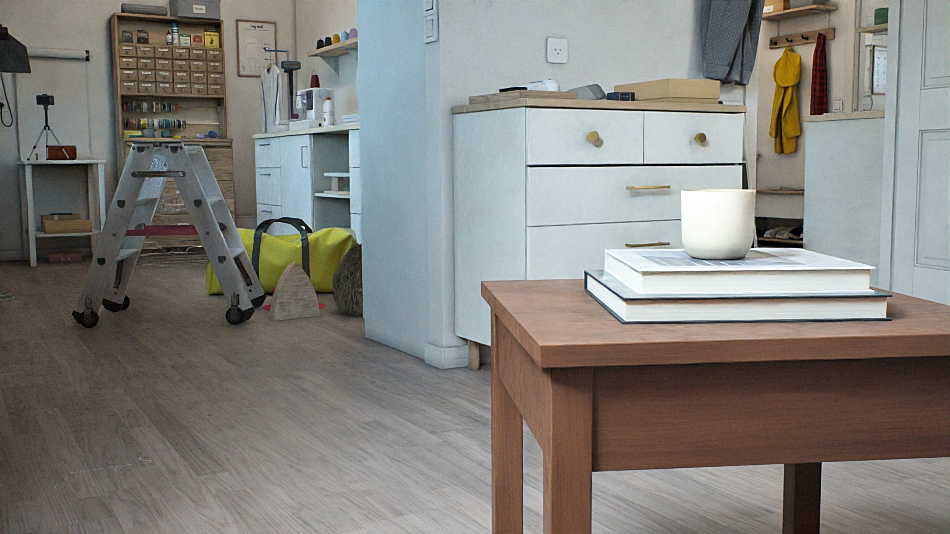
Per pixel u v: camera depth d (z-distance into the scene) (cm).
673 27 342.7
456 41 298.5
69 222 648.4
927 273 399.7
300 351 336.2
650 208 285.5
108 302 429.9
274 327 387.0
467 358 308.9
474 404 259.7
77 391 278.4
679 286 97.0
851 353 87.6
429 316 312.5
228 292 396.3
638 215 283.4
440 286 304.4
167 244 701.1
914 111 403.1
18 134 676.8
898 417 90.6
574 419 86.7
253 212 768.0
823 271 97.1
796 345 86.9
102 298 392.8
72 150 671.5
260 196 677.0
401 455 214.4
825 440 90.1
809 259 104.5
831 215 460.7
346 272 414.5
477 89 303.8
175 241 703.9
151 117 720.1
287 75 717.1
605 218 277.2
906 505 180.7
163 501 186.0
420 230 317.0
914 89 402.6
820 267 96.7
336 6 693.1
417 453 215.8
